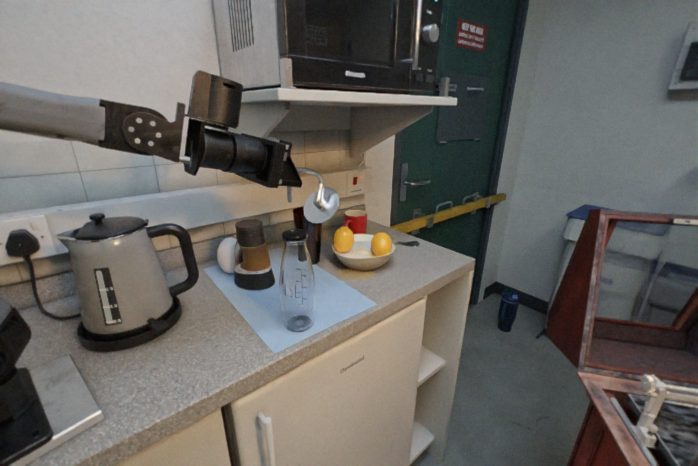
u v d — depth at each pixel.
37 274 0.723
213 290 0.795
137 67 0.742
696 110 1.499
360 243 0.993
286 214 1.099
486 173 1.986
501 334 2.034
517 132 2.037
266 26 0.620
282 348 0.600
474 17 1.507
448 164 1.698
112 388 0.513
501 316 1.977
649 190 1.686
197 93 0.410
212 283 0.827
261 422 0.609
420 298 0.831
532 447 1.347
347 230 0.912
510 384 1.660
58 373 0.519
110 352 0.589
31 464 0.402
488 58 1.669
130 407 0.480
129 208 0.763
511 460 1.296
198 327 0.658
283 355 0.584
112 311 0.578
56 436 0.419
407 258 0.976
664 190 1.641
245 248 0.757
